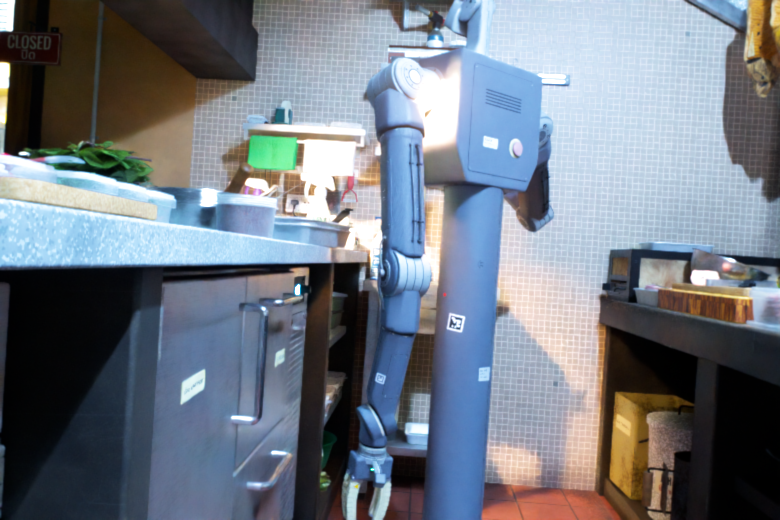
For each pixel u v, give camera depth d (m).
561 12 2.726
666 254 2.408
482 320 1.637
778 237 2.681
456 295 1.636
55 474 0.624
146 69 2.813
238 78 2.757
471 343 1.630
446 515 1.634
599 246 2.718
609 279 2.678
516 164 1.680
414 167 1.492
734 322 1.625
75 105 2.829
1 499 0.623
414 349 2.756
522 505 2.500
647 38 2.708
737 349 1.515
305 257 1.332
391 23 2.761
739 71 2.690
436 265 2.752
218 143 2.798
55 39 2.653
